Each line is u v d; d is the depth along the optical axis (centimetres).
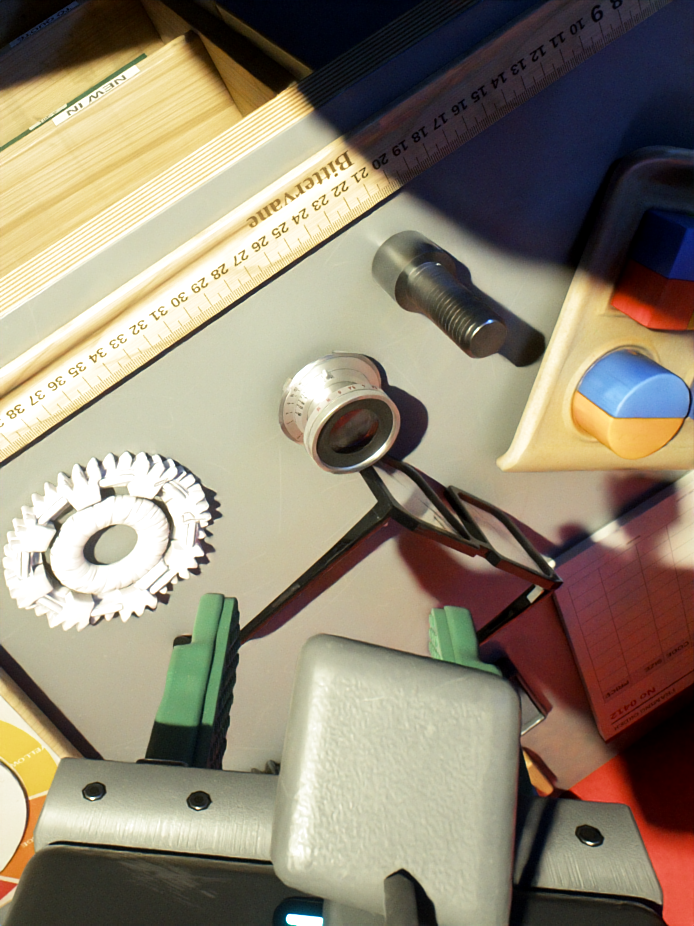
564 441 48.0
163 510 43.5
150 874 16.4
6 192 56.2
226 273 38.4
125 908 15.7
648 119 43.1
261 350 41.4
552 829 17.0
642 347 47.3
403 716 9.8
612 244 44.3
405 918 8.7
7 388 37.3
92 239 37.7
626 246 44.5
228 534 45.6
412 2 42.1
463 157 40.6
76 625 43.9
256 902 15.8
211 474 43.6
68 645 45.2
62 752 46.3
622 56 41.1
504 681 10.0
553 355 45.7
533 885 16.1
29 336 37.2
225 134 39.0
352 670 10.1
